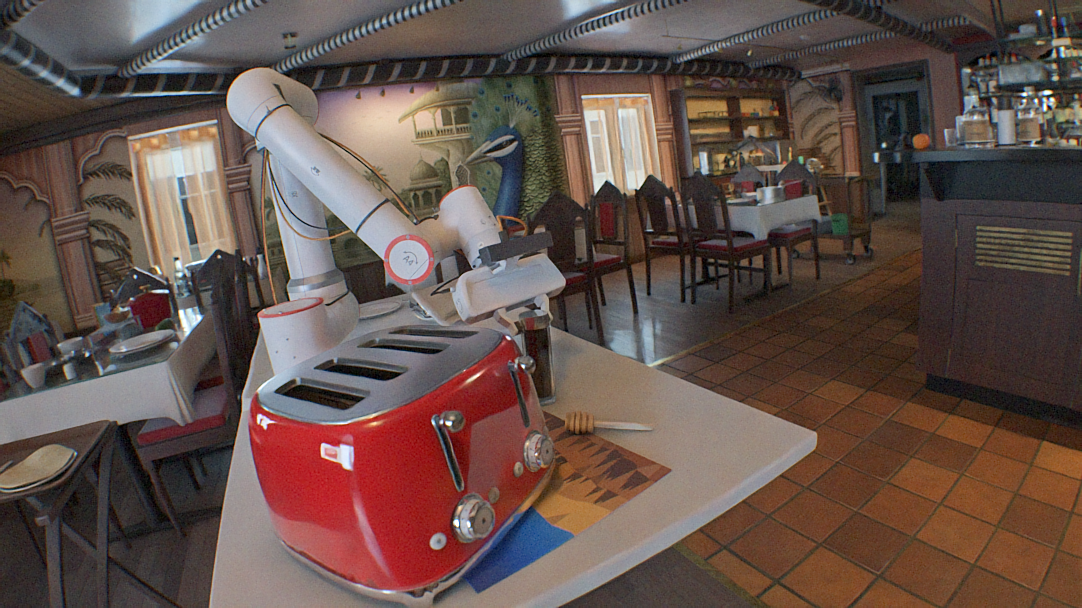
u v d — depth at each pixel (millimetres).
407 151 4310
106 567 931
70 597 1149
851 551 1171
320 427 405
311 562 447
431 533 414
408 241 750
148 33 2092
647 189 3889
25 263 2859
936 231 1712
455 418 413
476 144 4604
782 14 3741
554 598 423
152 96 3135
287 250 875
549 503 557
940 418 1661
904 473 1422
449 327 647
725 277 4437
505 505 495
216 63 2902
